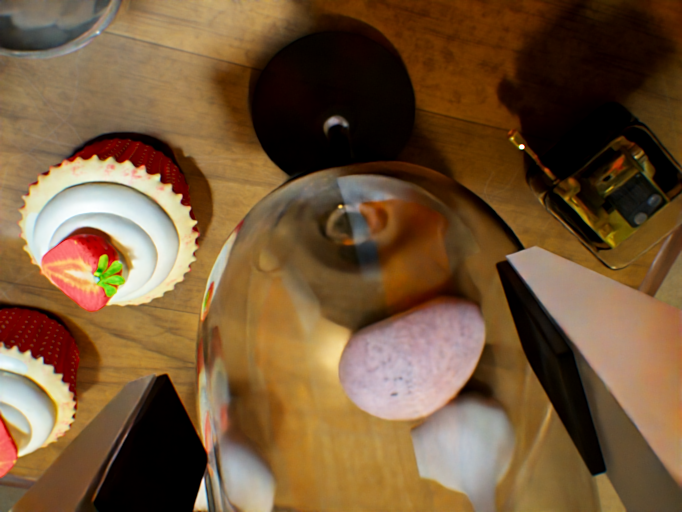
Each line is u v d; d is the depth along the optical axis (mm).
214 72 282
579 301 85
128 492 90
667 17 283
